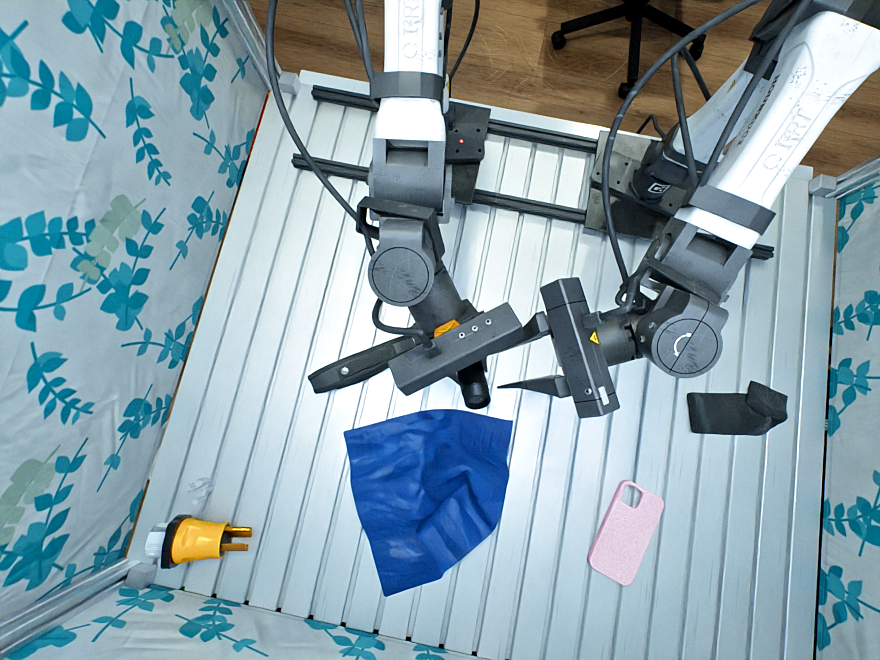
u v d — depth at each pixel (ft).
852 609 2.071
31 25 1.318
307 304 2.489
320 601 2.223
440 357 1.240
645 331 1.278
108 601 2.012
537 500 2.317
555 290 1.248
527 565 2.261
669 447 2.391
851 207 2.534
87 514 1.944
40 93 1.383
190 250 2.285
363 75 5.584
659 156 2.072
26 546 1.668
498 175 2.680
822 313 2.508
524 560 2.302
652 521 2.265
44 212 1.474
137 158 1.818
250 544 2.266
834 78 1.127
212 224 2.430
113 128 1.674
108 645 1.734
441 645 2.800
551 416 2.393
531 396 2.411
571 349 1.228
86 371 1.780
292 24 5.704
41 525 1.716
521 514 2.304
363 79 5.574
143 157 1.848
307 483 2.332
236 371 2.420
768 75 1.438
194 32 1.995
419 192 1.320
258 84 2.602
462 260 2.543
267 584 2.234
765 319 2.499
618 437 2.377
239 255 2.535
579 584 2.248
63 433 1.730
